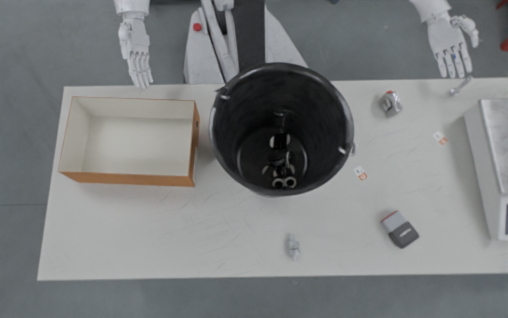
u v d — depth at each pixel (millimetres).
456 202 988
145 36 961
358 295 1670
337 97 798
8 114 1957
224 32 1798
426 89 1088
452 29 981
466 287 1676
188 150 1037
